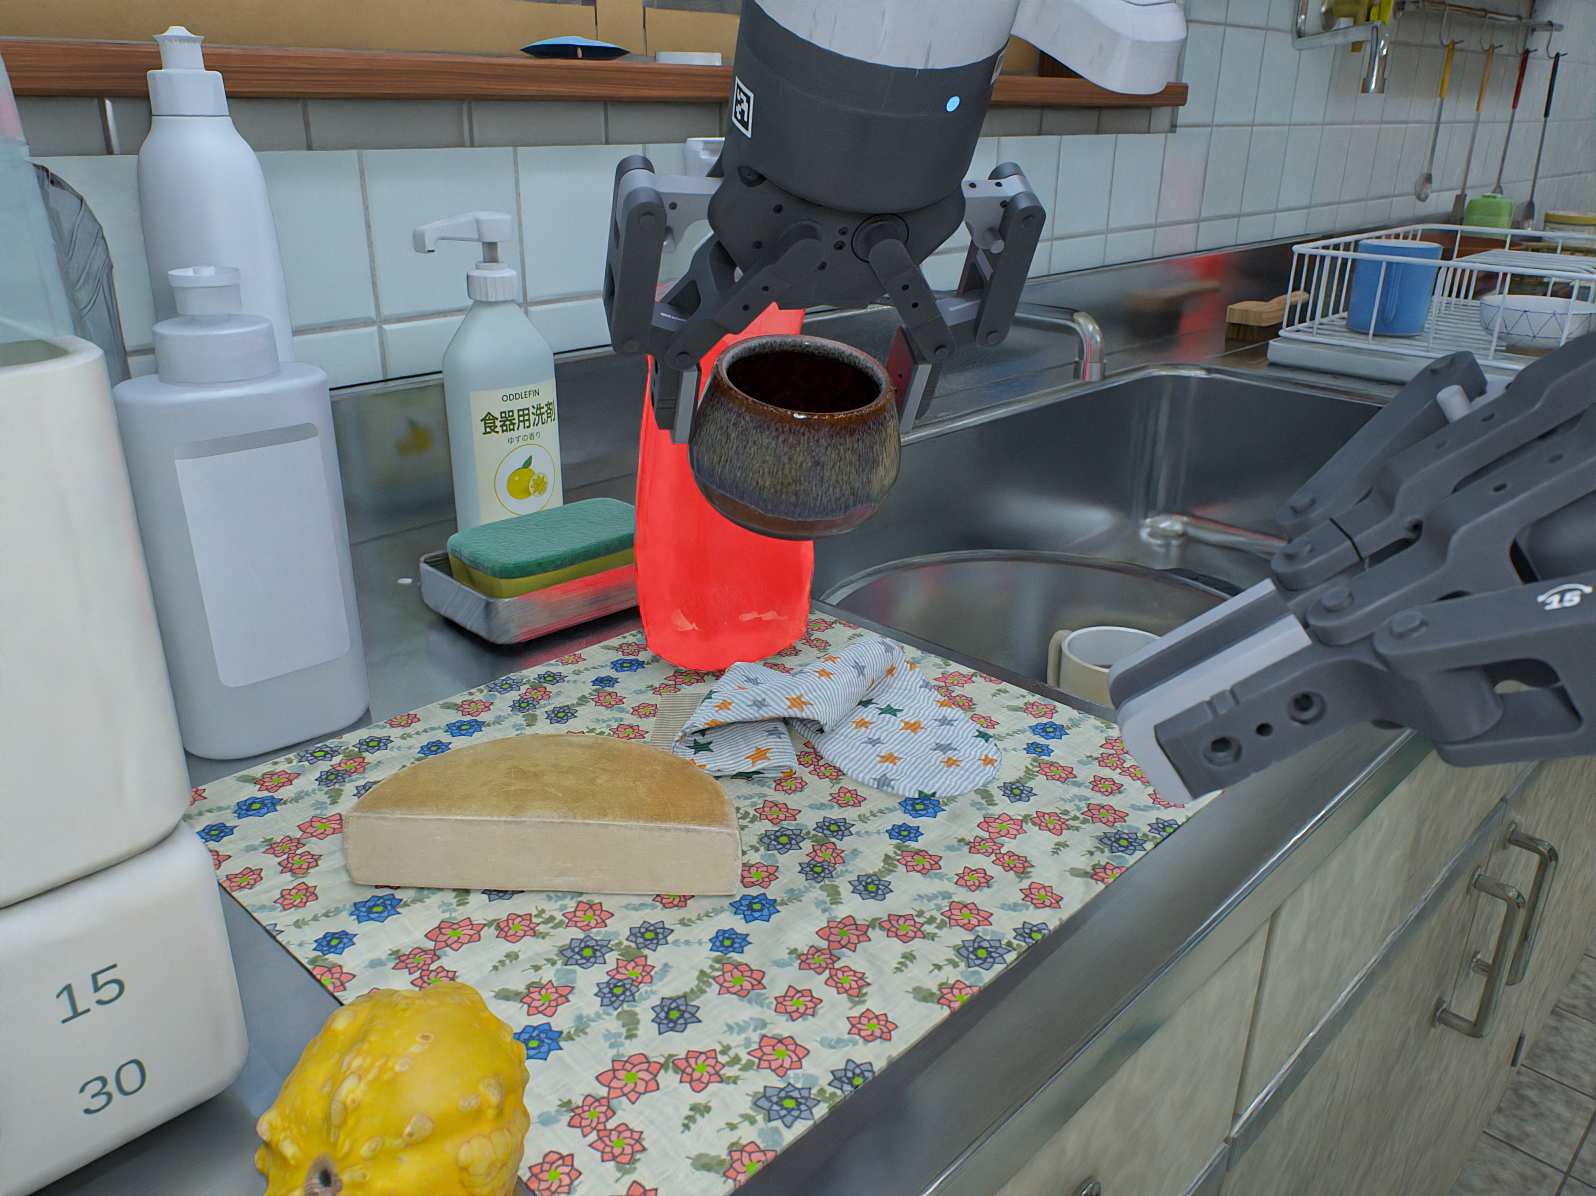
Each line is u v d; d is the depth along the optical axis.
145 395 0.460
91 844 0.287
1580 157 2.639
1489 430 0.217
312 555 0.509
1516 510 0.195
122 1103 0.310
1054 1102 0.364
